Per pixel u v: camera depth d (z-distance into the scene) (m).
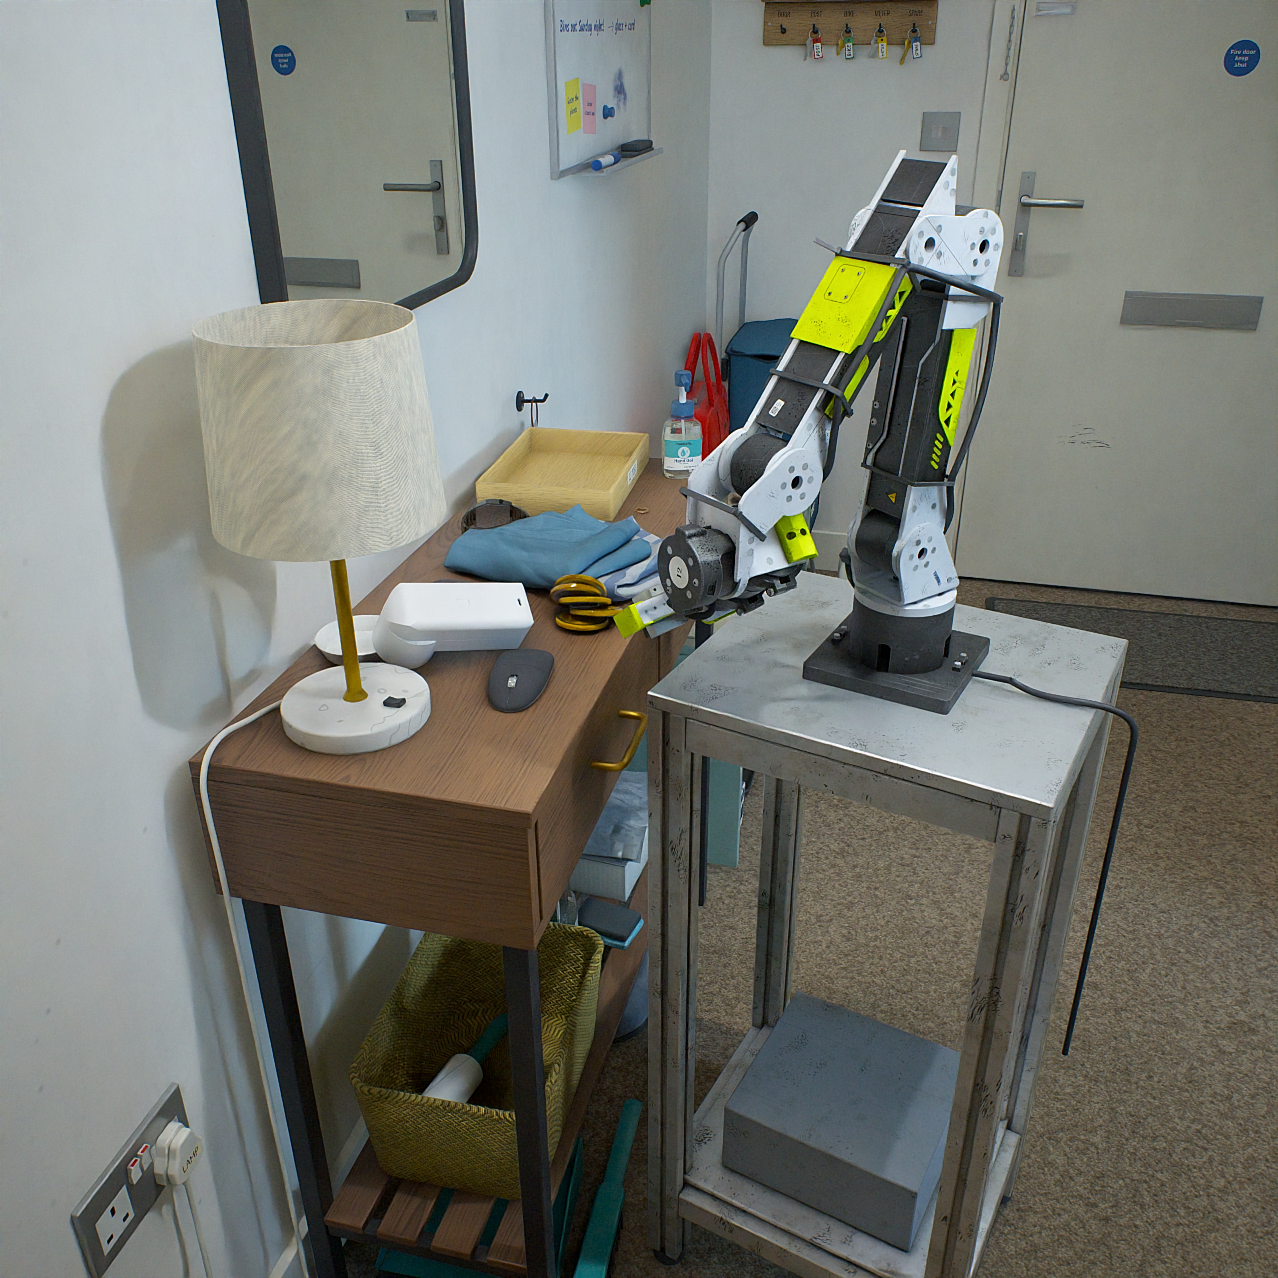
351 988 1.477
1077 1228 1.518
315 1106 1.283
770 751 1.069
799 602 1.282
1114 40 2.635
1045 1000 1.380
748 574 0.950
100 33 0.875
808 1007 1.523
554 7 1.750
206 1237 1.208
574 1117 1.457
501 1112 1.273
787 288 3.056
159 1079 1.097
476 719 1.103
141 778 1.021
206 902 1.140
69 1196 0.989
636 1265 1.478
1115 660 1.160
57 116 0.843
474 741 1.069
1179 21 2.589
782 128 2.889
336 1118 1.477
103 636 0.952
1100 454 3.042
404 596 1.147
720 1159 1.439
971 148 2.803
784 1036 1.479
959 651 1.147
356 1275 1.469
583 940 1.536
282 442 0.893
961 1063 1.101
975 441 3.109
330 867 1.059
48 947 0.930
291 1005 1.204
